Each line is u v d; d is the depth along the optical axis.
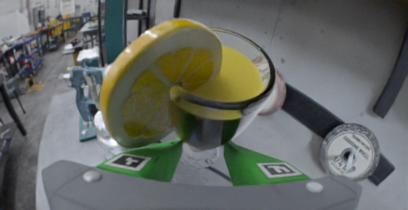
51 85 1.908
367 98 0.165
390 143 0.132
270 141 0.360
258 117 0.377
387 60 0.122
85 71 0.201
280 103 0.279
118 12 0.366
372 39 0.135
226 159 0.133
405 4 0.058
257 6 0.294
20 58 1.631
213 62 0.083
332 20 0.182
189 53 0.063
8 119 1.014
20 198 0.510
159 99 0.069
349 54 0.177
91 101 0.243
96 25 1.996
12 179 0.570
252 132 0.404
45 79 2.016
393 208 0.104
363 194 0.171
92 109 0.353
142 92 0.058
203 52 0.070
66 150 0.315
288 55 0.274
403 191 0.094
